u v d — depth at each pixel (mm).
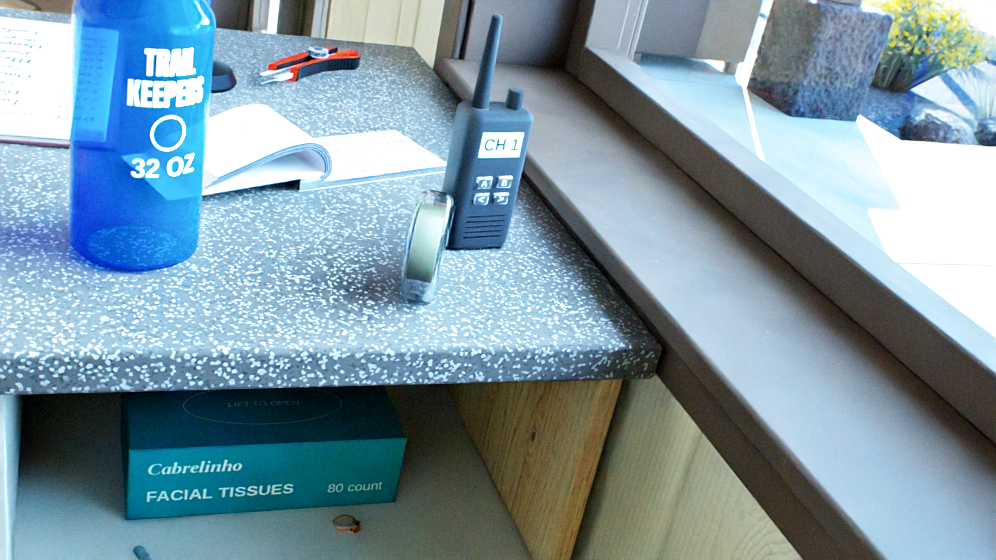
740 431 700
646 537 841
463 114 808
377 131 1055
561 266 864
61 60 1016
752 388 688
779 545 686
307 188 899
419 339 722
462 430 1094
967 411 702
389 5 1526
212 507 912
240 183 860
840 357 750
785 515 655
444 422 1100
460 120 813
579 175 968
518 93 818
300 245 810
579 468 869
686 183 1003
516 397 982
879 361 756
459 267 828
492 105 823
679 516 797
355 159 962
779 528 661
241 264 767
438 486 1008
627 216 904
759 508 706
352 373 703
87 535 868
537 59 1258
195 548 878
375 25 1594
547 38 1249
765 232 906
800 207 885
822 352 751
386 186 939
